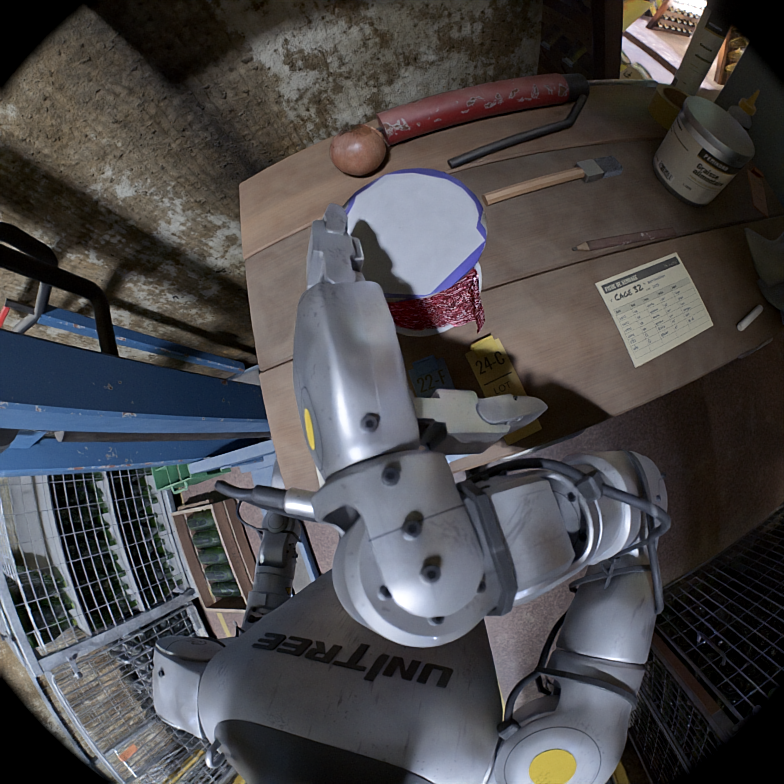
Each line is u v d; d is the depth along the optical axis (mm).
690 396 982
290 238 393
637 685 91
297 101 340
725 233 261
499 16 237
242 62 244
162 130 285
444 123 345
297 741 93
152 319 732
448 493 102
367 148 321
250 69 259
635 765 510
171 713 108
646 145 300
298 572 1152
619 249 301
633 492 135
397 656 154
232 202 491
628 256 295
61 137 188
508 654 1002
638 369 281
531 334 312
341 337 113
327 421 111
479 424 144
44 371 188
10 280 318
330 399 109
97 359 260
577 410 292
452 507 99
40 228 287
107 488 1008
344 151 322
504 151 344
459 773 78
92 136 222
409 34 266
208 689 120
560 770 65
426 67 327
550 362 304
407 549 86
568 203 318
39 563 730
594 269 303
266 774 73
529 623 1011
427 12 231
